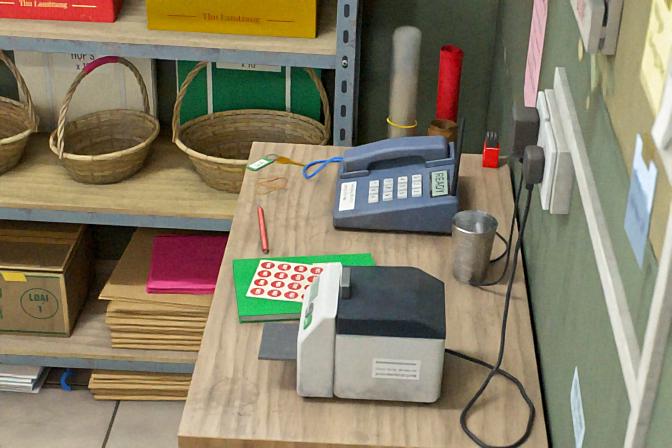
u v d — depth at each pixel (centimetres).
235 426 152.0
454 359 166.9
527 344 171.0
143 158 260.4
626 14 123.4
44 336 271.3
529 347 170.4
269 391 158.3
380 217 192.8
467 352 168.5
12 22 231.1
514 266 159.7
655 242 105.1
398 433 152.8
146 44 229.3
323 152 217.5
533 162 151.9
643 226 109.2
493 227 182.3
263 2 229.8
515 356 168.4
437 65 274.7
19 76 248.6
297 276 179.2
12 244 269.5
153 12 230.4
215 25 232.0
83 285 278.8
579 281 142.0
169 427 267.8
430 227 193.8
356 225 193.6
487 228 183.7
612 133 126.5
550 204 152.4
